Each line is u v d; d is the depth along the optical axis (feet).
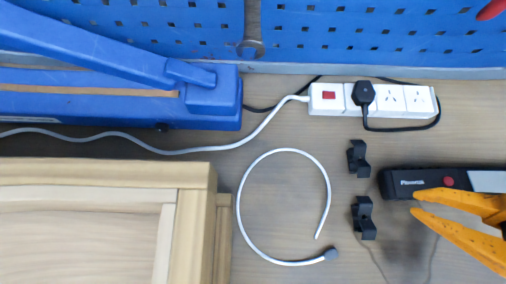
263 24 1.189
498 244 0.742
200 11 1.132
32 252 1.179
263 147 1.489
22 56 1.487
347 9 1.088
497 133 1.514
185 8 1.119
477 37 1.221
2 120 1.463
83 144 1.499
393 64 1.434
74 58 0.988
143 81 1.134
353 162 1.458
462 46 1.276
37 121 1.455
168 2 1.092
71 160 0.551
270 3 1.075
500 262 0.725
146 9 1.132
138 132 1.523
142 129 1.530
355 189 1.408
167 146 1.494
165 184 0.533
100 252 1.174
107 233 1.201
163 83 1.144
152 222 1.218
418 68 1.439
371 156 1.470
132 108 1.353
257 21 0.966
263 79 1.643
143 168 0.545
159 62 1.143
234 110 1.265
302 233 1.333
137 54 1.100
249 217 1.360
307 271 1.274
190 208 0.517
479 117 1.548
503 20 1.142
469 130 1.521
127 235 1.198
